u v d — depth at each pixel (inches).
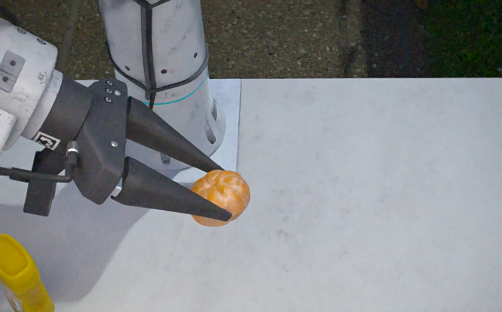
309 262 42.48
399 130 47.70
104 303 41.44
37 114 26.51
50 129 26.85
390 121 48.14
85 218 44.71
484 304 40.57
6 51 25.50
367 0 107.31
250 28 104.84
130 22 38.35
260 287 41.68
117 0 38.24
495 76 98.14
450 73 98.71
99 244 43.64
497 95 49.09
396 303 40.82
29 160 47.37
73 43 104.44
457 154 46.45
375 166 46.15
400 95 49.37
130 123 29.87
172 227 44.14
